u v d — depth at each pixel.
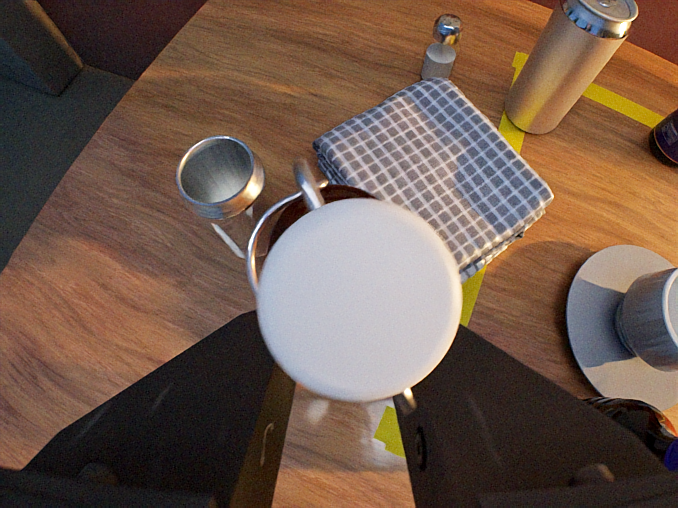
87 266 0.346
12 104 1.376
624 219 0.348
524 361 0.306
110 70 1.378
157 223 0.359
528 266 0.335
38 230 0.362
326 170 0.341
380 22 0.445
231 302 0.331
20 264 0.349
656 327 0.236
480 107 0.396
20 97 1.386
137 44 1.120
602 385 0.278
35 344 0.321
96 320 0.328
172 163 0.382
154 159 0.385
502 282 0.330
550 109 0.336
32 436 0.292
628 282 0.309
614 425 0.053
